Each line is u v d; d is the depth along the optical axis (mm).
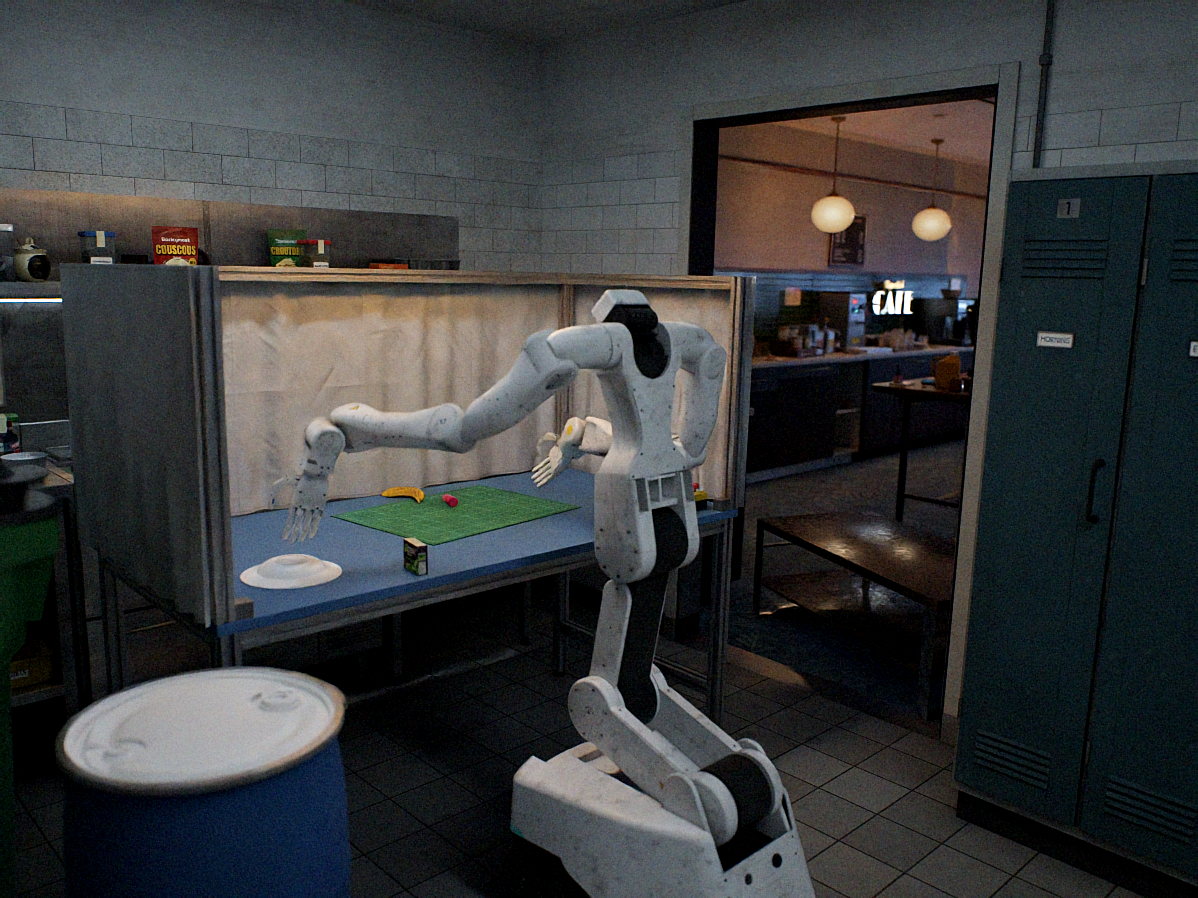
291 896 1582
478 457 3407
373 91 3810
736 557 4694
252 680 1852
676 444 2445
